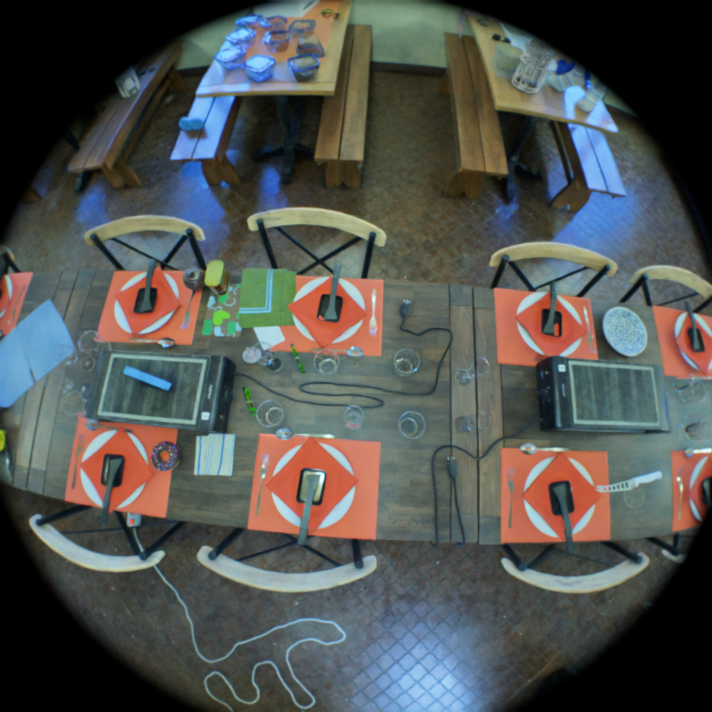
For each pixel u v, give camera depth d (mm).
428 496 1028
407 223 2208
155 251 2139
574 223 2244
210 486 1028
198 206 2238
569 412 985
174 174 2326
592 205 2296
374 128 2455
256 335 1164
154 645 1511
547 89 1614
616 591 1601
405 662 1524
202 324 1173
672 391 1125
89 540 1650
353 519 1008
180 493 1020
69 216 2235
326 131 1852
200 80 2654
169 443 1029
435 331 1175
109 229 1204
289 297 1202
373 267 2114
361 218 2216
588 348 1159
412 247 2157
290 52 1657
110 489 983
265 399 1104
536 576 906
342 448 1064
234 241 2158
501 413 1101
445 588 1626
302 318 1155
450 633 1565
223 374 1016
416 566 1657
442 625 1576
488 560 1664
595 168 1827
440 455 1062
